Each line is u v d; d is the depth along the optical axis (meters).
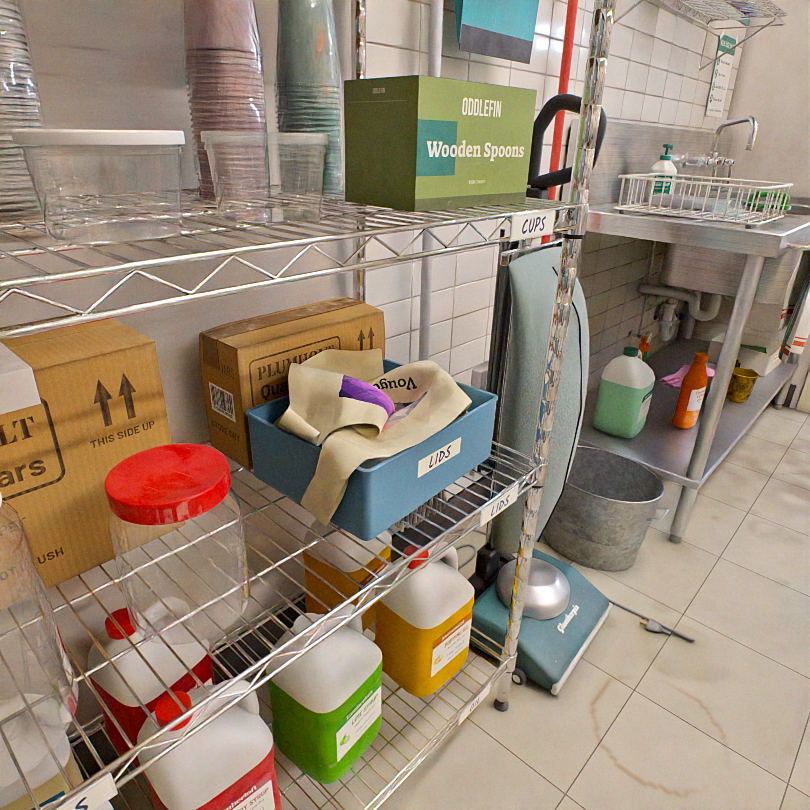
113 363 0.617
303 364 0.891
